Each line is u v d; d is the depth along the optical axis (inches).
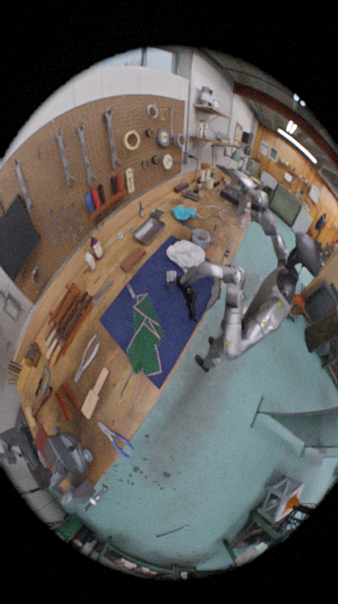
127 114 11.92
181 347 20.90
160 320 22.40
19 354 14.70
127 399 17.70
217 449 40.99
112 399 17.47
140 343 20.05
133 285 24.71
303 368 51.91
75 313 21.71
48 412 14.39
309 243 8.93
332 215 59.74
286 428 35.67
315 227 100.53
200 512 27.60
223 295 66.94
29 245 10.74
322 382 46.23
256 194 12.04
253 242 86.32
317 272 9.10
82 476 9.80
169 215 33.63
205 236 29.38
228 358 15.76
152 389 18.50
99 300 23.31
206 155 42.88
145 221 30.52
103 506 24.63
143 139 19.42
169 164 30.03
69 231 18.96
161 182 34.74
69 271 23.44
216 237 30.97
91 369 18.81
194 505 29.75
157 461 38.97
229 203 39.58
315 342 49.21
